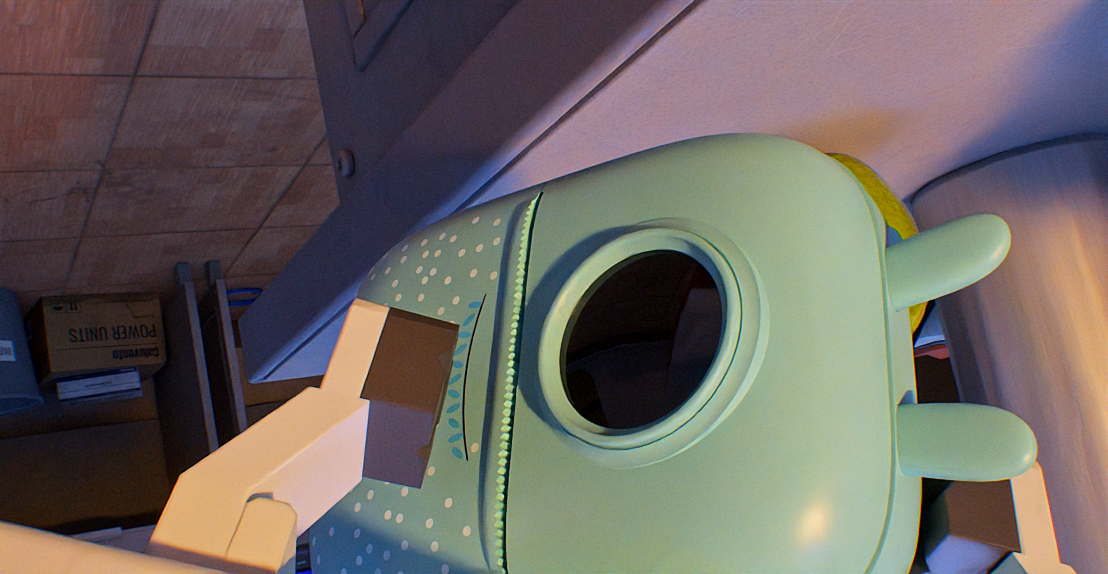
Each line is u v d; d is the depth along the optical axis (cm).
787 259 13.8
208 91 187.6
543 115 24.4
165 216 242.6
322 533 16.8
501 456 14.9
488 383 15.6
